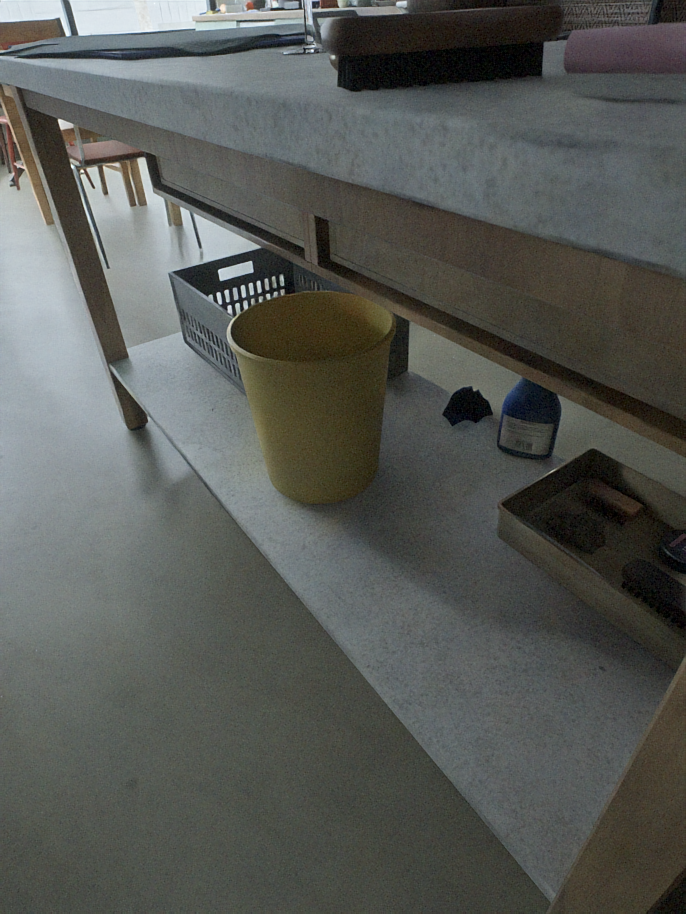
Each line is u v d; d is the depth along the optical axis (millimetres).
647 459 1442
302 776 885
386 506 1028
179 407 1318
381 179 311
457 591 874
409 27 336
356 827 827
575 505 1004
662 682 745
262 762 905
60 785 891
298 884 777
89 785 889
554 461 1106
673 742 351
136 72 553
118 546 1288
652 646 768
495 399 1687
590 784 653
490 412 1225
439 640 809
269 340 1052
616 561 902
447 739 700
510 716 719
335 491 1019
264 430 971
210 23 4952
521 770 669
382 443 1175
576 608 840
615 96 290
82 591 1191
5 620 1142
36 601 1176
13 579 1225
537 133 229
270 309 1029
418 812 839
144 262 2759
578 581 835
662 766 367
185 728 953
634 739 690
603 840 455
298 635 1084
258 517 1021
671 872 401
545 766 671
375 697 981
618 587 863
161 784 886
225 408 1305
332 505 1037
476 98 307
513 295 409
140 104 544
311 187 452
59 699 1004
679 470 1403
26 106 1151
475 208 267
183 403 1330
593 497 987
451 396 1262
